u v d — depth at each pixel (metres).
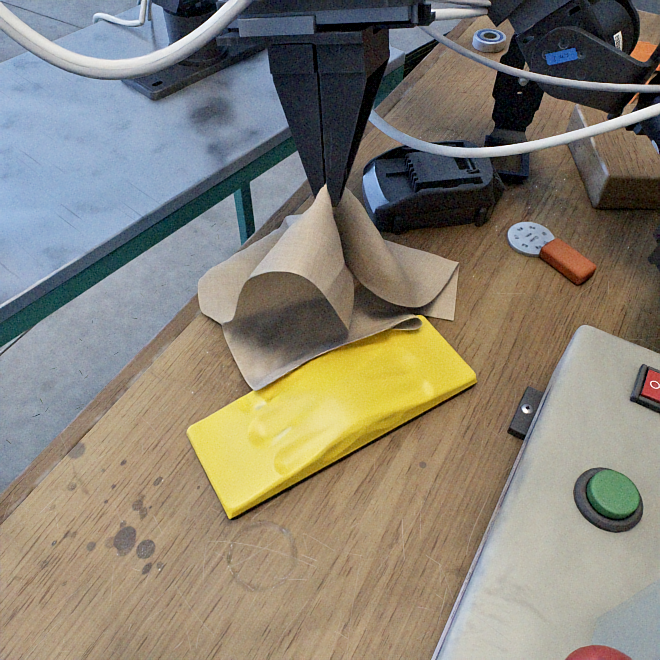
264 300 0.400
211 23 0.283
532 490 0.310
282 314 0.463
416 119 0.645
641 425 0.334
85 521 0.369
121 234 0.535
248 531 0.366
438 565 0.354
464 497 0.380
